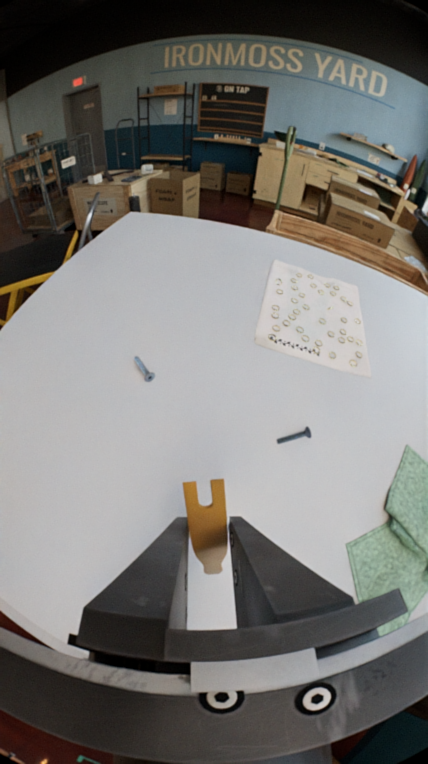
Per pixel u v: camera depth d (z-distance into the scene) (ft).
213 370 1.743
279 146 7.665
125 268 2.344
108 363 1.729
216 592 1.027
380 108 4.846
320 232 3.779
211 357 1.801
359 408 1.643
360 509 1.268
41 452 1.353
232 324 1.983
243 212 9.282
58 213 7.024
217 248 2.611
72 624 0.829
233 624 0.925
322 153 7.983
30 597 0.865
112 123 9.047
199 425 1.528
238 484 1.351
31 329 1.878
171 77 6.367
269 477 1.378
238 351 1.843
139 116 7.933
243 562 0.258
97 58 5.024
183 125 8.077
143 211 7.201
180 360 1.773
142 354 1.784
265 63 4.924
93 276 2.270
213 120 8.202
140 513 1.233
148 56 5.208
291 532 1.210
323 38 2.739
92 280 2.235
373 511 1.257
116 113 8.463
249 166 9.893
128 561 1.086
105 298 2.092
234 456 1.437
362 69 3.500
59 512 1.179
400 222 7.240
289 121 7.259
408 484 1.327
